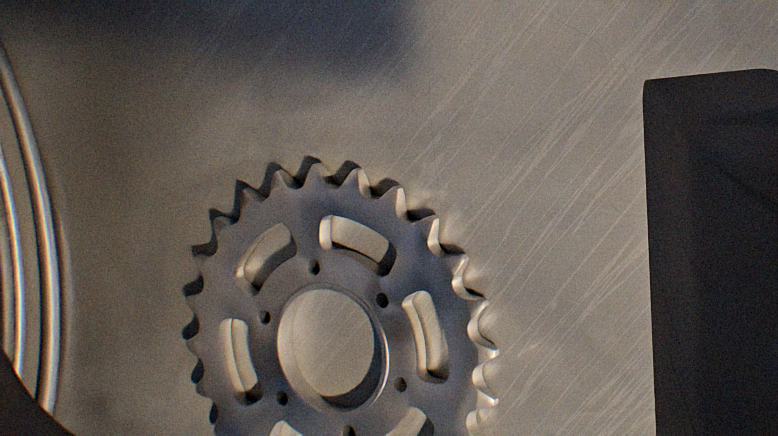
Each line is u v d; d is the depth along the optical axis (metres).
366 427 0.383
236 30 0.392
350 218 0.379
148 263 0.408
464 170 0.371
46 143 0.417
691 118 0.166
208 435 0.406
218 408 0.399
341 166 0.384
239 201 0.396
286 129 0.389
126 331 0.413
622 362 0.361
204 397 0.405
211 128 0.397
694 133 0.161
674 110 0.170
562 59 0.360
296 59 0.386
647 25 0.351
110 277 0.413
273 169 0.391
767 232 0.153
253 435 0.395
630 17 0.352
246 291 0.393
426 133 0.374
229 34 0.393
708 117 0.166
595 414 0.364
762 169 0.151
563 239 0.363
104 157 0.411
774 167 0.150
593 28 0.356
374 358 0.385
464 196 0.372
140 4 0.402
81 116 0.412
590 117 0.358
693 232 0.164
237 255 0.392
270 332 0.391
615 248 0.359
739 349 0.161
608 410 0.363
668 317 0.183
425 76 0.373
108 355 0.416
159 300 0.408
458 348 0.371
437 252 0.373
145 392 0.412
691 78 0.181
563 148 0.361
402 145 0.377
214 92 0.396
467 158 0.371
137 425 0.414
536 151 0.364
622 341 0.360
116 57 0.406
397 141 0.378
